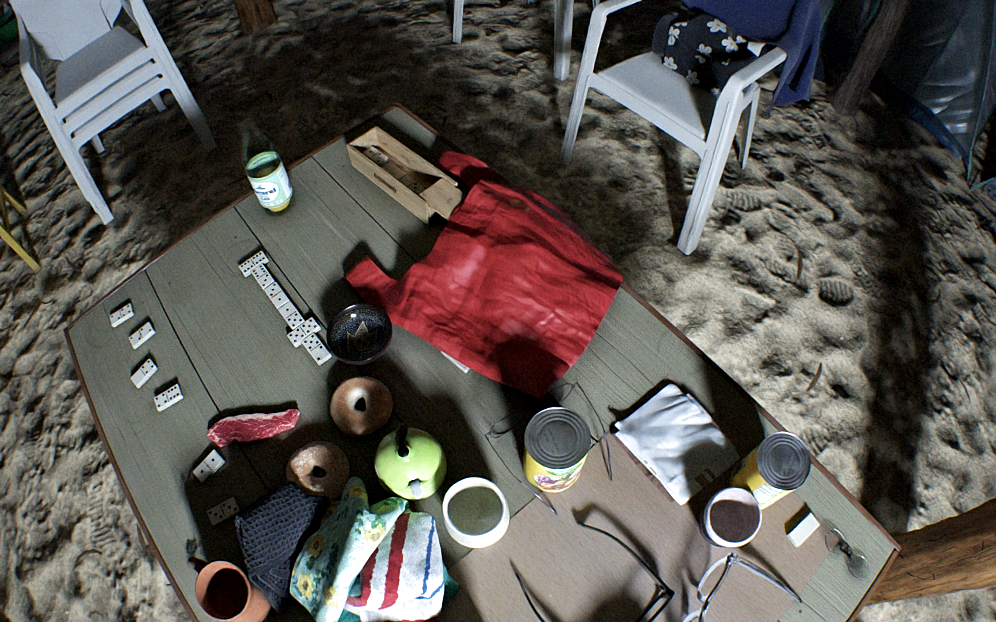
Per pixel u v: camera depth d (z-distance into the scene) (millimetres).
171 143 2257
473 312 840
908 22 2094
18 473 1474
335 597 582
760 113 2222
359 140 999
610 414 775
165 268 935
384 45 2518
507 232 870
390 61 2440
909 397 1525
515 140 2126
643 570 662
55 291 1869
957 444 1423
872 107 2279
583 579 661
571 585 658
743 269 1799
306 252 935
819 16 1419
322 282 903
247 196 1013
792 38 1437
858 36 2313
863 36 1888
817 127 2176
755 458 634
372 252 929
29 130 2489
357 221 964
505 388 801
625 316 853
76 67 1717
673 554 670
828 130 2165
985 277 1751
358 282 877
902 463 1417
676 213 1924
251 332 860
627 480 725
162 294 905
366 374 818
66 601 1269
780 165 2049
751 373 1608
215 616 559
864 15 2294
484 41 2494
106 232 2007
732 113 1386
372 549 601
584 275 859
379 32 2590
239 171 2117
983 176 2065
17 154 2386
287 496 675
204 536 695
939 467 1394
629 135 2133
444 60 2423
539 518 705
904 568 1006
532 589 658
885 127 2199
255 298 892
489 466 744
